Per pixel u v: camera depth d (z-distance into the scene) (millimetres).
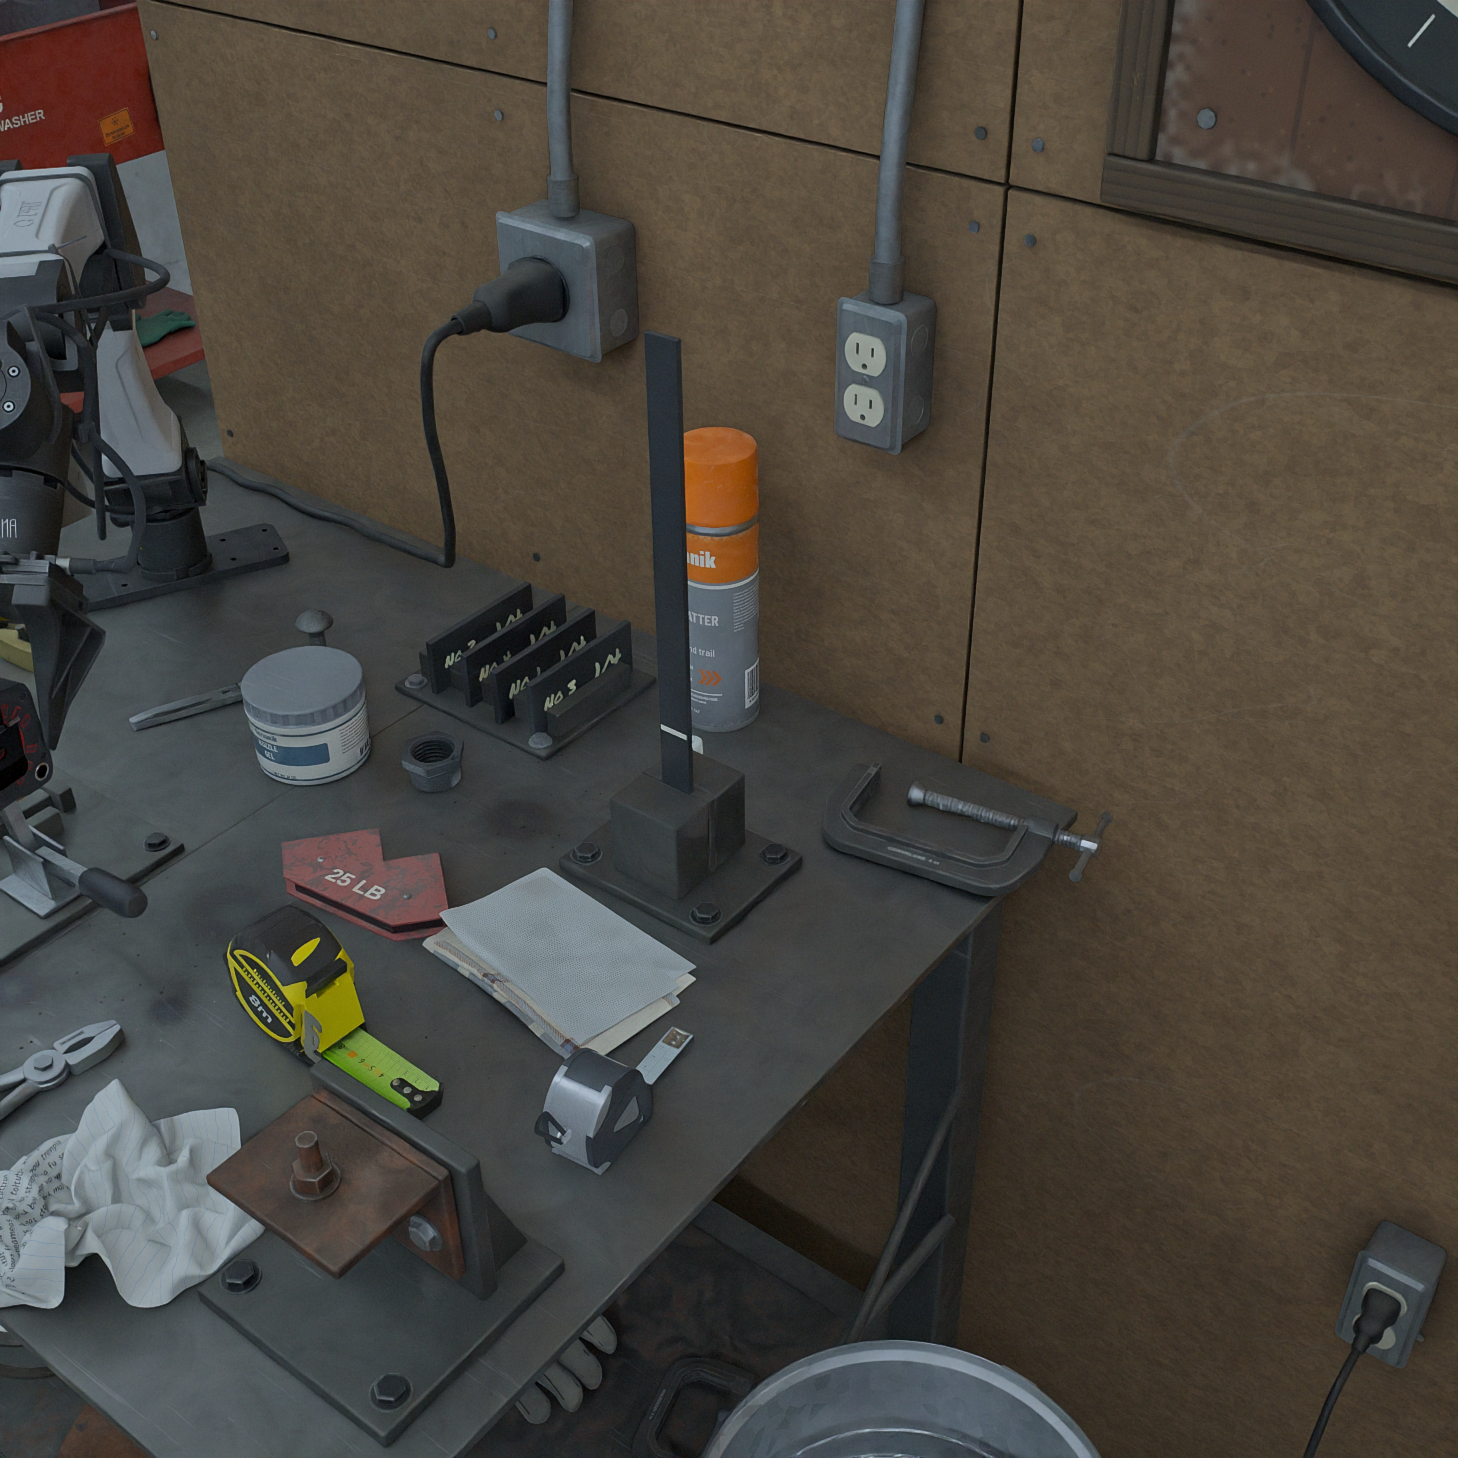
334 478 1793
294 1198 895
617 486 1535
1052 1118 1575
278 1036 1132
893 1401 1150
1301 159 1023
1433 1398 1446
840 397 1270
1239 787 1276
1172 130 1063
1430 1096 1301
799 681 1509
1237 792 1279
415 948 1215
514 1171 1054
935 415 1286
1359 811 1222
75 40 3141
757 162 1277
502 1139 1075
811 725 1423
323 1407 927
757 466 1310
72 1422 1639
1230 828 1298
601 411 1503
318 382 1732
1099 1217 1600
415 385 1641
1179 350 1140
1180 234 1102
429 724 1431
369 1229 879
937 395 1277
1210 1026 1404
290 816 1336
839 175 1239
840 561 1414
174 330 3656
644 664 1499
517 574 1681
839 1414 1150
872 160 1216
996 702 1382
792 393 1361
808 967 1194
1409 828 1203
